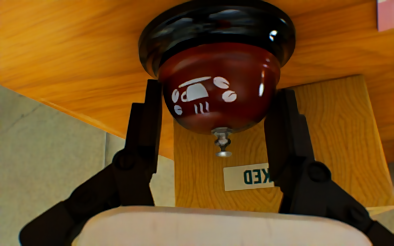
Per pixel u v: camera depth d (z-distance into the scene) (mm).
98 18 148
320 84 215
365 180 188
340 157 196
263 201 204
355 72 206
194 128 161
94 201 126
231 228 104
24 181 812
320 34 166
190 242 100
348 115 202
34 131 854
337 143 199
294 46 166
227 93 140
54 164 787
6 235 781
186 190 224
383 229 129
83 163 749
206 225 104
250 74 142
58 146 800
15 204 801
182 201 223
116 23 151
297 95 218
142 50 164
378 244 126
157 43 153
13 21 147
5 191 830
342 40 171
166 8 143
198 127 158
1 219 805
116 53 175
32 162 821
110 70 192
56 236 120
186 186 225
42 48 168
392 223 468
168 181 642
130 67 190
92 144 755
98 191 129
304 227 106
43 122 851
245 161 216
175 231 102
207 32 141
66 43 165
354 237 105
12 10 141
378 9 145
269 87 149
